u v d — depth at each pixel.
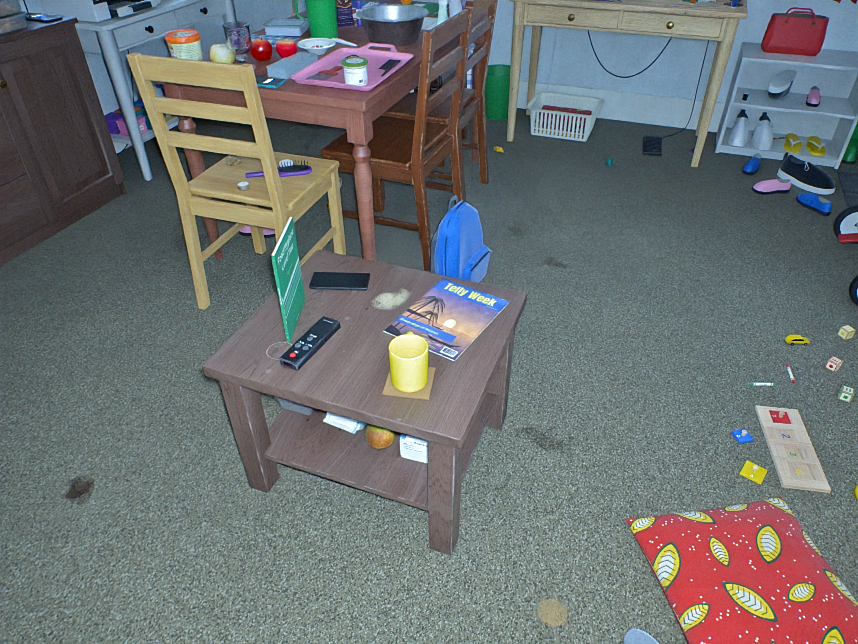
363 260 1.769
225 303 2.375
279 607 1.442
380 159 2.316
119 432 1.866
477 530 1.598
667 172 3.265
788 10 3.155
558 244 2.702
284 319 1.441
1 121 2.424
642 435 1.847
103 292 2.436
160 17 3.064
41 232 2.725
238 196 2.089
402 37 2.394
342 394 1.348
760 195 3.054
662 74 3.633
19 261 2.616
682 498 1.672
